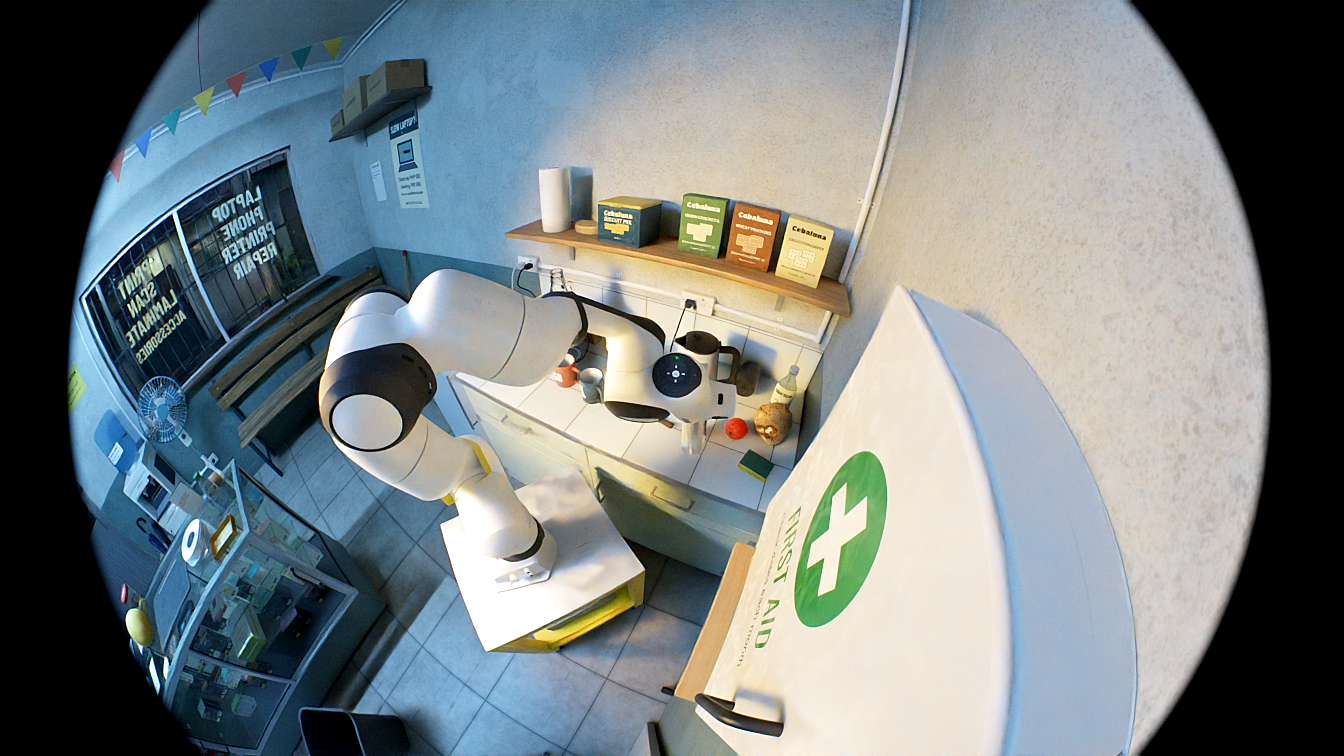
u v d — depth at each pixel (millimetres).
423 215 1388
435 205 1305
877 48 399
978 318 225
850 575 132
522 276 1388
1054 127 79
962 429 92
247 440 900
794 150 688
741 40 521
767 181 776
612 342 537
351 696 512
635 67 658
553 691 871
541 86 765
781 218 831
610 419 982
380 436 203
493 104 849
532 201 1104
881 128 544
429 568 1158
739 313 1069
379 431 200
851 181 676
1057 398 110
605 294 1255
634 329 517
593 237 940
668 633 1133
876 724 51
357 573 897
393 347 208
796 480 339
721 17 485
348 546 1081
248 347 985
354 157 1278
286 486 1160
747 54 545
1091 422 77
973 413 98
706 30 525
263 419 1053
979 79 164
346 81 827
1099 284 74
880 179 634
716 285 1059
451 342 259
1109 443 61
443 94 848
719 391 589
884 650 75
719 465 889
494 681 845
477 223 1281
